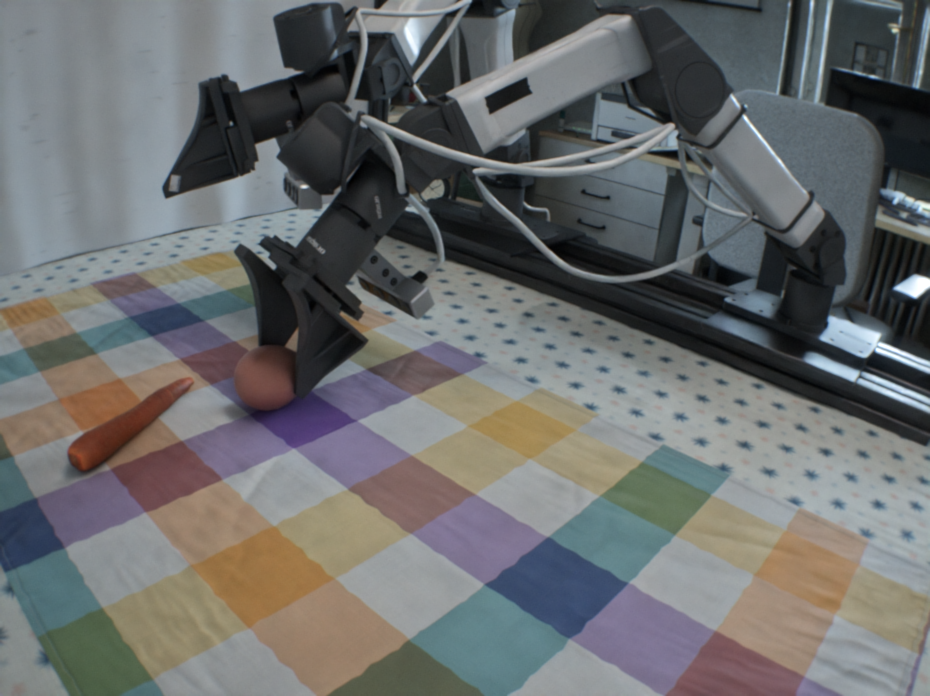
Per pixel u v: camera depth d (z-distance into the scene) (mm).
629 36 567
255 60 1088
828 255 708
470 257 1026
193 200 1107
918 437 641
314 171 574
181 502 491
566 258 1061
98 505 473
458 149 579
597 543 493
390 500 522
